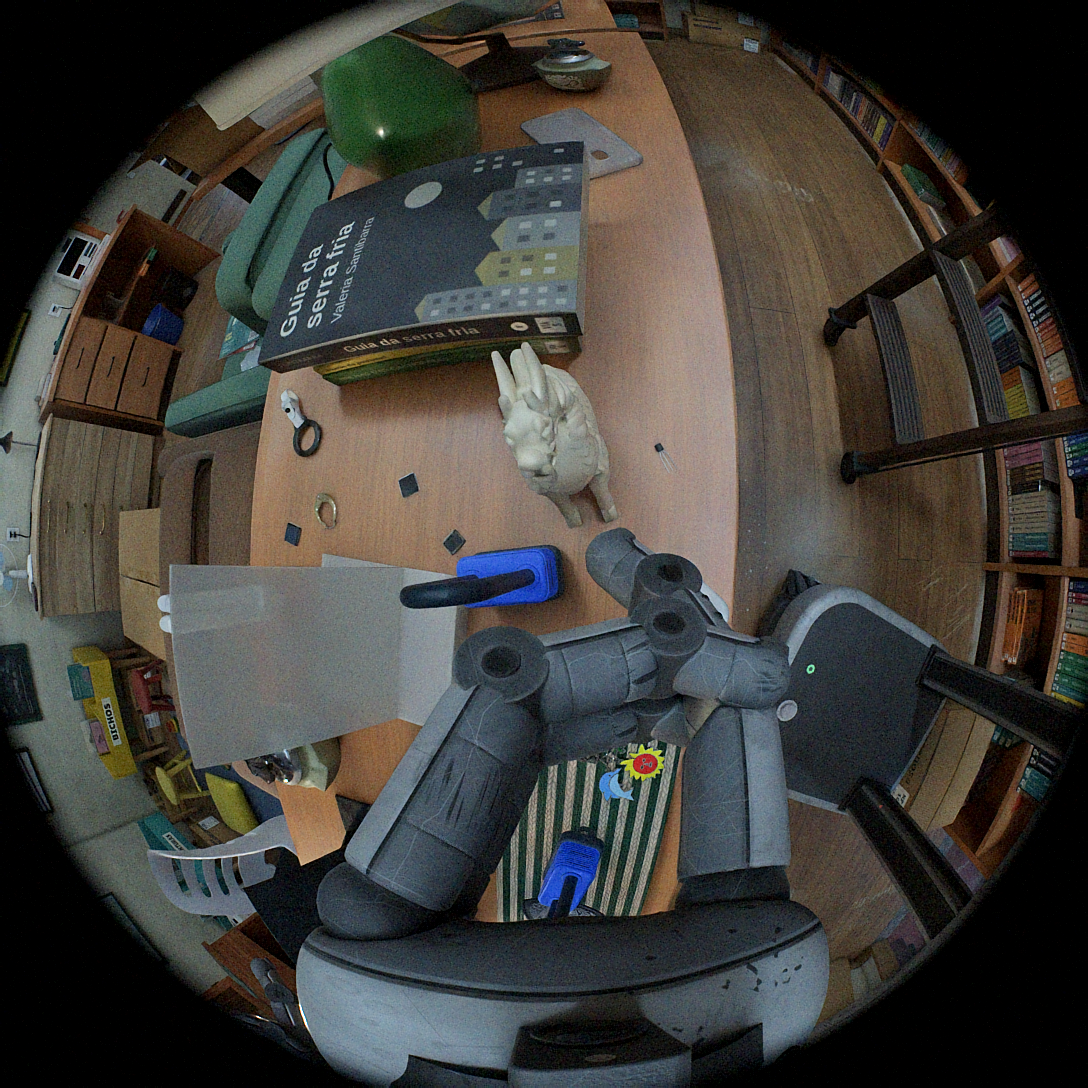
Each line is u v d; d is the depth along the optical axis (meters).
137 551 0.597
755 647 0.075
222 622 0.249
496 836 0.069
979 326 0.351
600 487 0.229
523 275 0.190
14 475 0.673
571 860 0.229
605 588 0.122
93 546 1.110
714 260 0.248
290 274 0.231
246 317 0.467
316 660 0.319
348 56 0.111
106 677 1.229
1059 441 0.346
